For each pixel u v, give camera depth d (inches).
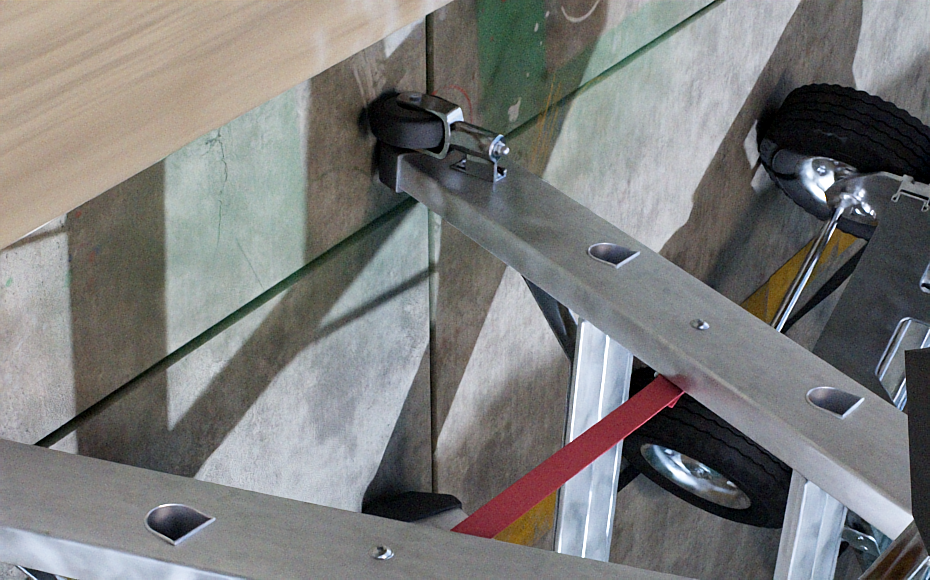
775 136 89.87
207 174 57.29
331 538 43.26
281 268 62.23
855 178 87.68
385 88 63.87
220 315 60.23
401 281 68.85
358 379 68.57
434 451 75.41
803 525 50.30
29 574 44.56
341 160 63.09
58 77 8.91
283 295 62.83
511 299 76.47
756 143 92.46
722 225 92.22
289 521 43.73
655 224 85.68
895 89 107.01
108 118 9.32
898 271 82.56
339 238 64.53
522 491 48.04
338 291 65.56
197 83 9.82
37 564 42.87
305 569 42.10
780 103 93.37
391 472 72.82
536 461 83.36
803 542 50.81
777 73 91.83
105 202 53.74
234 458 63.52
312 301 64.41
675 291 56.03
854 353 81.33
